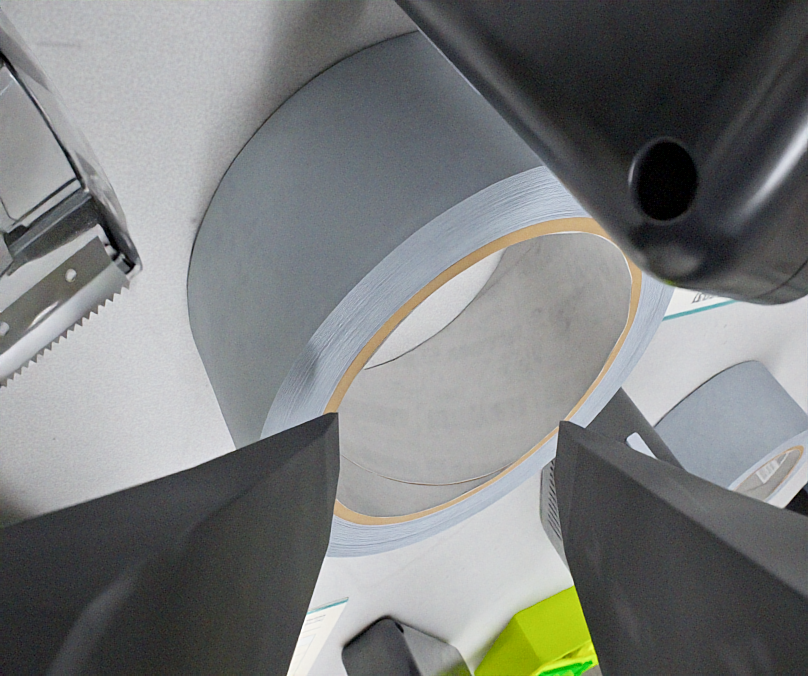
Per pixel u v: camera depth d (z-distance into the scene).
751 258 0.067
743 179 0.062
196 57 0.128
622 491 0.089
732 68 0.061
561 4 0.075
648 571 0.082
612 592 0.093
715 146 0.062
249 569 0.080
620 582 0.090
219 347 0.146
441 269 0.126
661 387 0.342
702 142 0.063
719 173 0.063
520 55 0.079
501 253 0.211
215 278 0.145
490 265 0.212
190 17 0.123
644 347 0.189
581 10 0.073
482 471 0.195
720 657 0.066
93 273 0.090
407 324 0.211
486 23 0.083
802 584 0.055
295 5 0.131
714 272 0.068
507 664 0.489
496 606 0.443
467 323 0.217
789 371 0.435
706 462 0.352
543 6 0.077
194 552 0.066
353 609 0.332
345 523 0.170
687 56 0.064
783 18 0.058
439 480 0.194
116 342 0.161
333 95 0.138
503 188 0.120
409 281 0.124
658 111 0.066
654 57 0.067
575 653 0.536
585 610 0.103
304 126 0.137
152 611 0.058
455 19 0.088
